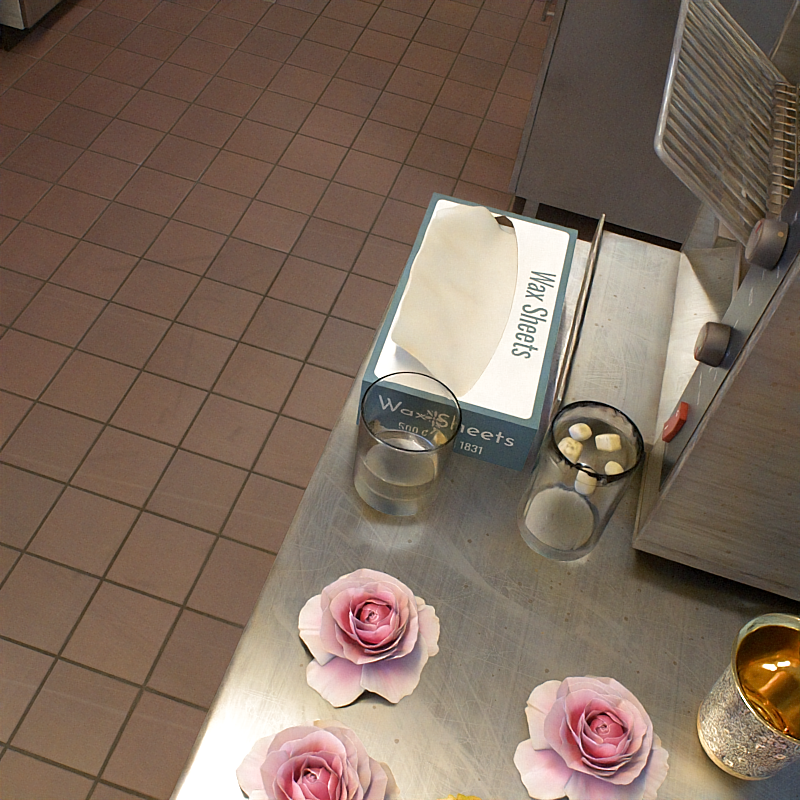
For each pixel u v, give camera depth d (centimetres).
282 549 75.6
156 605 169.6
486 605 74.5
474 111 282.7
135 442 191.7
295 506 186.4
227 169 251.3
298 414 201.2
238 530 181.4
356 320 221.1
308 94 278.1
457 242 91.8
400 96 283.2
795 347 57.9
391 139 268.6
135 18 293.6
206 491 186.2
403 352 82.6
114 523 179.2
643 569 78.3
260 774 63.5
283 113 270.6
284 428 198.4
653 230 232.6
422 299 85.0
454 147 269.8
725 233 74.2
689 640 74.6
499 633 73.1
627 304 91.6
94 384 199.9
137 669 161.7
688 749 68.9
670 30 197.0
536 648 72.6
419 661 70.3
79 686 158.6
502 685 70.4
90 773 150.0
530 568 77.1
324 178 254.0
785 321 56.7
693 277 94.0
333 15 308.8
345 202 248.3
